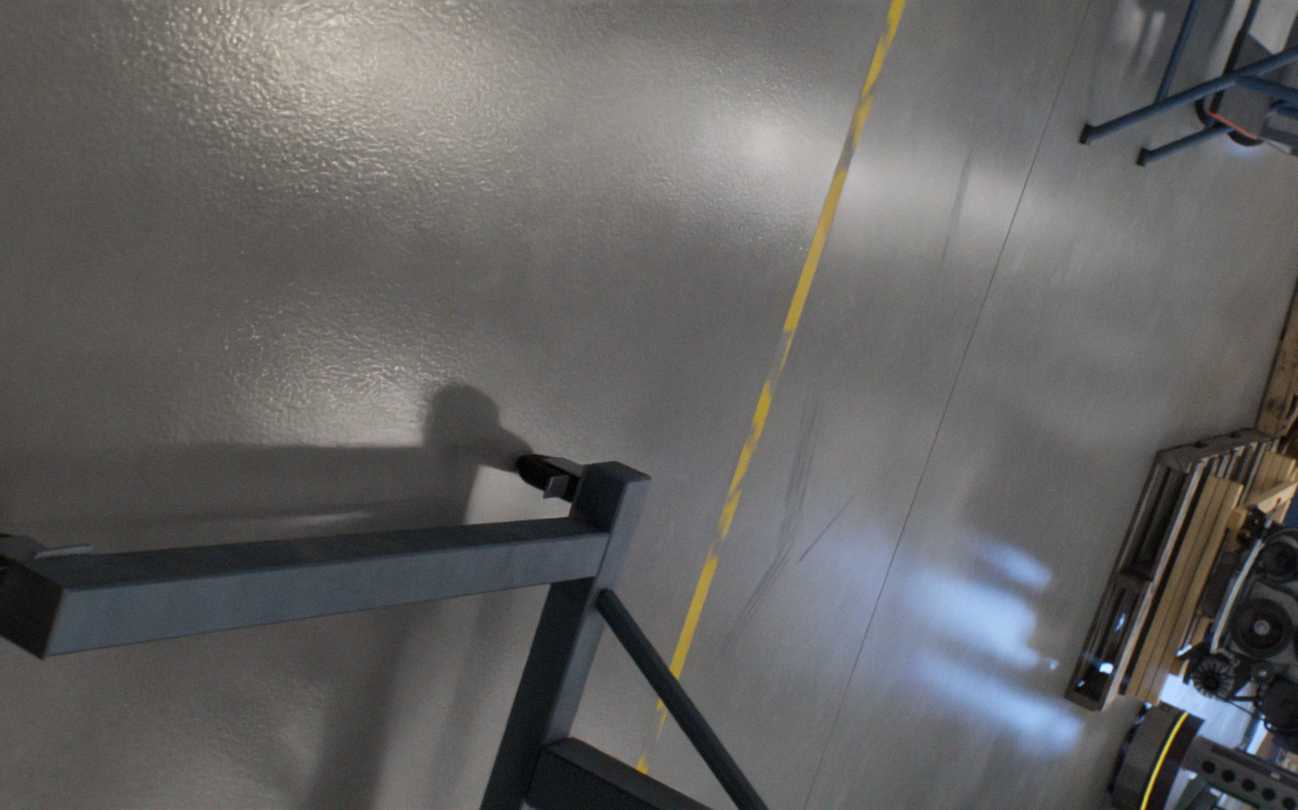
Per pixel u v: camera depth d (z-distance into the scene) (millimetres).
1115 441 5419
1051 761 6486
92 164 1489
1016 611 5098
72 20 1417
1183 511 6118
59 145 1451
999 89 3361
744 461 2944
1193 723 7869
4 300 1461
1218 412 6860
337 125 1743
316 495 1938
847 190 2905
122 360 1604
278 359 1796
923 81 3017
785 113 2600
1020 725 5750
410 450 2066
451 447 2141
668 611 2900
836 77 2708
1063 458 4910
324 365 1865
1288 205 6528
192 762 1920
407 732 2302
